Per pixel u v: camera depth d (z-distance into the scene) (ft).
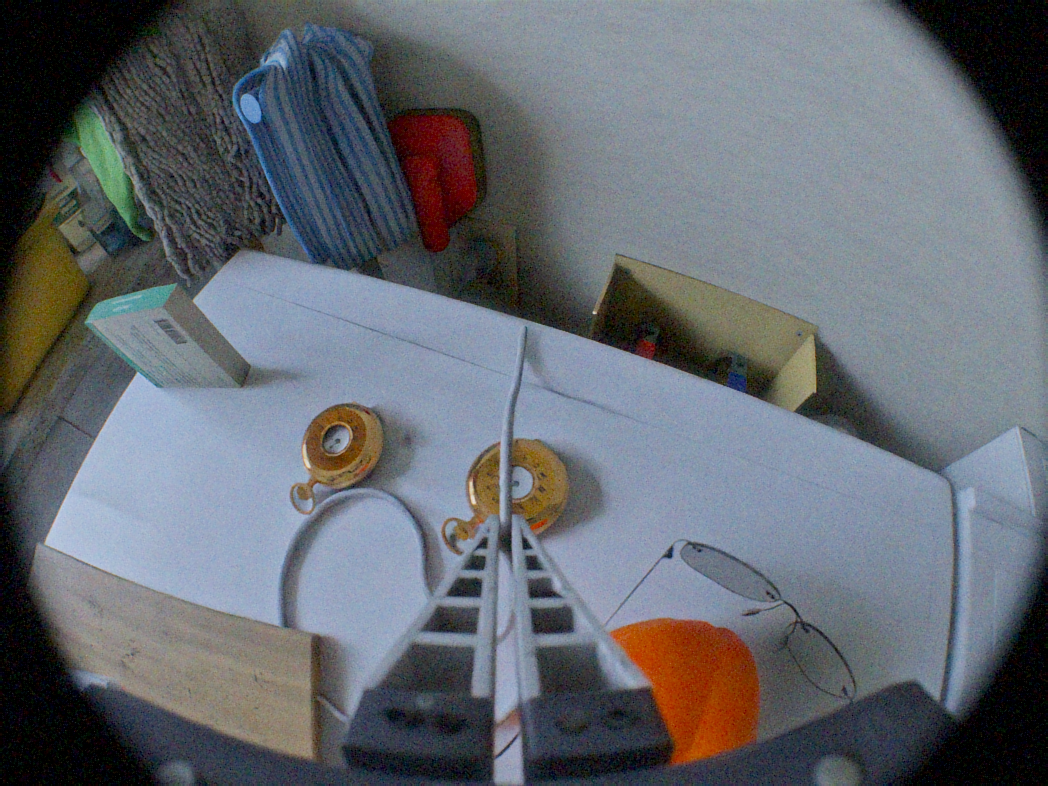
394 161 0.889
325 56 0.617
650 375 0.756
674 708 0.285
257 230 1.053
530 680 0.176
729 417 0.707
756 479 0.639
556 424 0.702
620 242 1.074
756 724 0.279
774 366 1.183
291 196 0.865
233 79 0.708
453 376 0.756
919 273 0.671
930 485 0.603
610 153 0.850
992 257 0.501
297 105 0.626
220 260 1.081
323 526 0.606
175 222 0.865
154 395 0.747
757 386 1.299
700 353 1.296
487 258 1.249
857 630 0.479
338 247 0.972
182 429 0.698
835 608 0.507
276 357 0.792
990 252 0.497
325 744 0.416
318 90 0.659
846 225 0.705
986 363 0.697
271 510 0.616
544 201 1.053
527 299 1.455
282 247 1.791
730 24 0.478
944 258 0.596
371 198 0.924
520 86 0.769
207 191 0.883
